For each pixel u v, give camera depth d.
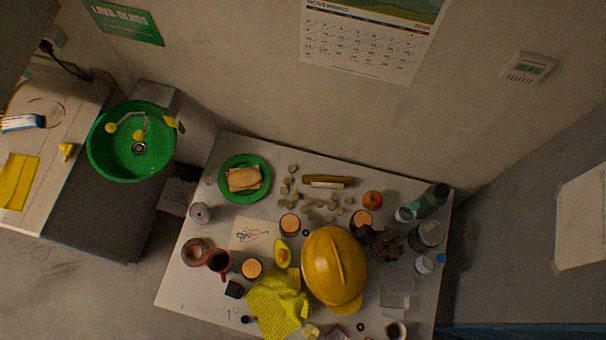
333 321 1.422
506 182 1.337
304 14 0.952
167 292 1.452
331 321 1.422
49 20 1.164
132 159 1.455
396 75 1.068
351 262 1.338
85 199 1.571
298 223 1.448
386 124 1.320
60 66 1.548
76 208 1.529
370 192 1.513
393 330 1.410
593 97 0.950
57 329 2.096
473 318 1.318
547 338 1.052
